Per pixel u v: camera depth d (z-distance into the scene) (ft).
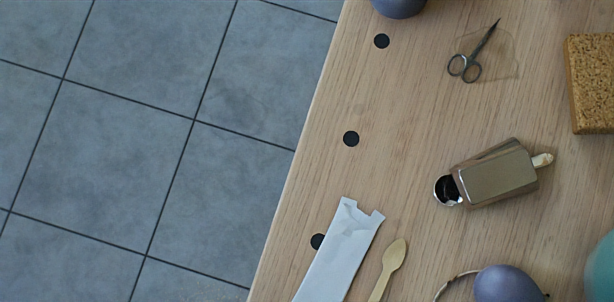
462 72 3.314
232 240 6.000
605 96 3.191
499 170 3.071
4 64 6.301
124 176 6.106
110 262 5.966
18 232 6.016
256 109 6.218
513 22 3.361
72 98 6.240
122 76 6.278
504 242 3.163
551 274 3.135
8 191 6.083
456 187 3.207
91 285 5.930
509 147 3.179
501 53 3.331
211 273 5.947
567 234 3.169
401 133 3.259
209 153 6.144
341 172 3.225
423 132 3.260
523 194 3.204
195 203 6.060
